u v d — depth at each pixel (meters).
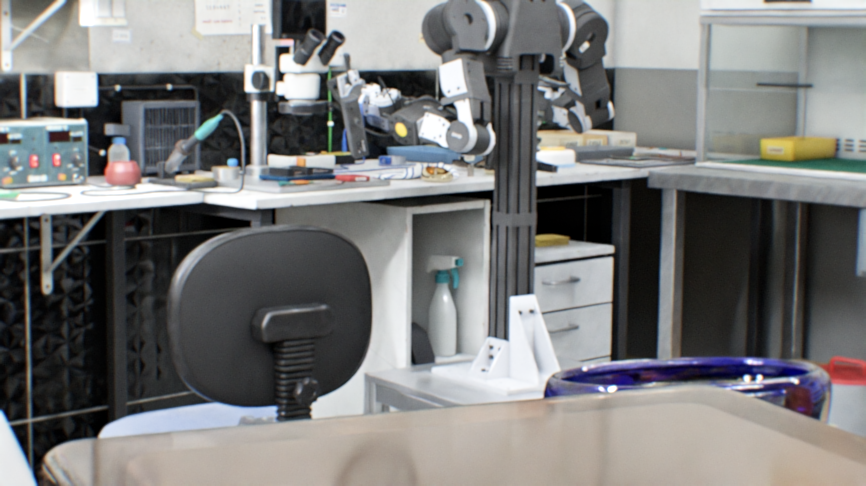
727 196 4.433
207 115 3.697
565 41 3.195
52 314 3.466
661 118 4.574
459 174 3.664
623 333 3.924
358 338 2.822
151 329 3.646
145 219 3.608
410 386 3.171
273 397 2.714
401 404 3.197
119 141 3.455
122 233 3.508
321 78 3.919
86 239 3.507
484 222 3.564
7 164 3.166
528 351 3.165
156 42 3.589
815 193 3.490
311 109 3.287
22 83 3.365
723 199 4.443
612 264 3.908
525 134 3.177
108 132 3.514
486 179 3.545
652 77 4.586
